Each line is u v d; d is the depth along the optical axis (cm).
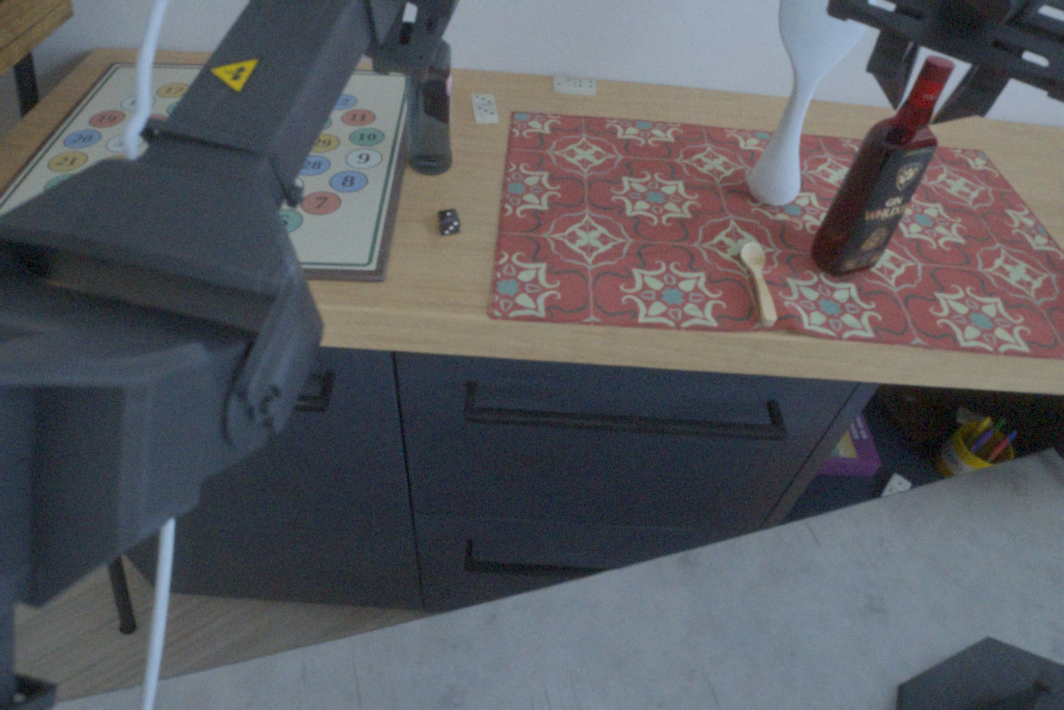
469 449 66.1
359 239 53.3
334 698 42.9
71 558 13.7
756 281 53.1
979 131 75.4
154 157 20.7
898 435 89.0
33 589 14.0
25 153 59.5
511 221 57.1
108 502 13.3
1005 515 55.7
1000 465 59.2
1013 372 52.3
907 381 53.4
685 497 71.9
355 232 53.9
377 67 43.1
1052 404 80.9
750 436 56.6
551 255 54.5
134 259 18.4
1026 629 48.9
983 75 37.6
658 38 73.0
